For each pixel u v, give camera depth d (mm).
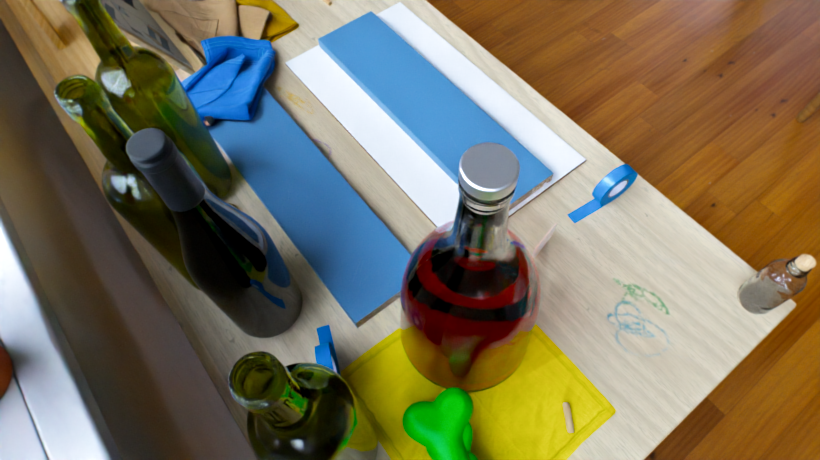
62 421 378
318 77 781
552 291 614
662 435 535
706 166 1447
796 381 1163
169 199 383
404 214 668
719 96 1568
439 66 786
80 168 1192
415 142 715
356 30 805
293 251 646
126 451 488
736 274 619
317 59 799
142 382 651
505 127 727
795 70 1613
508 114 739
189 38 767
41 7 860
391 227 660
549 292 613
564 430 539
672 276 620
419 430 490
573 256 635
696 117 1531
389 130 729
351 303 594
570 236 648
